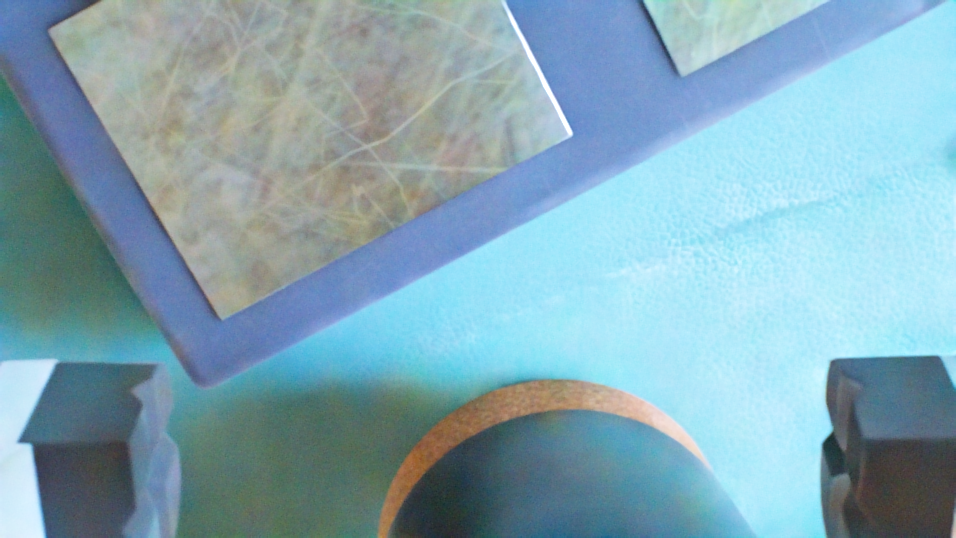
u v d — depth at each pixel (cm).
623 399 35.4
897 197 35.6
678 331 36.0
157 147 30.5
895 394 14.9
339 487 36.3
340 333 35.3
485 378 35.9
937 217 35.8
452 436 34.7
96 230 34.2
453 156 31.1
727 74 31.3
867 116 35.1
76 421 14.6
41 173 33.8
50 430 14.5
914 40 34.7
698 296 35.8
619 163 31.6
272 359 35.3
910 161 35.4
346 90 30.6
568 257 35.3
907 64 34.9
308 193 31.0
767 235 35.6
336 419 35.8
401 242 31.6
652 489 30.0
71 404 14.9
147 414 15.4
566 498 29.4
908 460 14.3
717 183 35.2
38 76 30.1
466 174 31.2
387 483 36.3
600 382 36.2
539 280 35.4
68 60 30.0
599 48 30.9
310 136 30.7
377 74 30.5
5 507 14.2
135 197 30.9
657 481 30.6
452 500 31.6
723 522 29.8
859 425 14.4
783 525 37.5
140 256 31.2
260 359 32.0
